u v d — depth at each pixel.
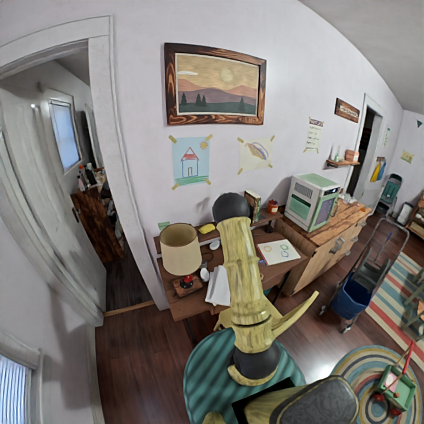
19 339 0.396
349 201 1.698
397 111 1.855
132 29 0.441
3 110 0.388
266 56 0.732
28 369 0.352
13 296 0.478
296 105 0.992
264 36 0.653
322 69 0.898
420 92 0.953
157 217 1.003
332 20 0.618
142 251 1.060
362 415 0.474
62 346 0.698
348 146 1.521
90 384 0.723
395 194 2.580
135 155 0.771
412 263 1.656
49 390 0.375
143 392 0.836
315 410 0.123
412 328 0.899
